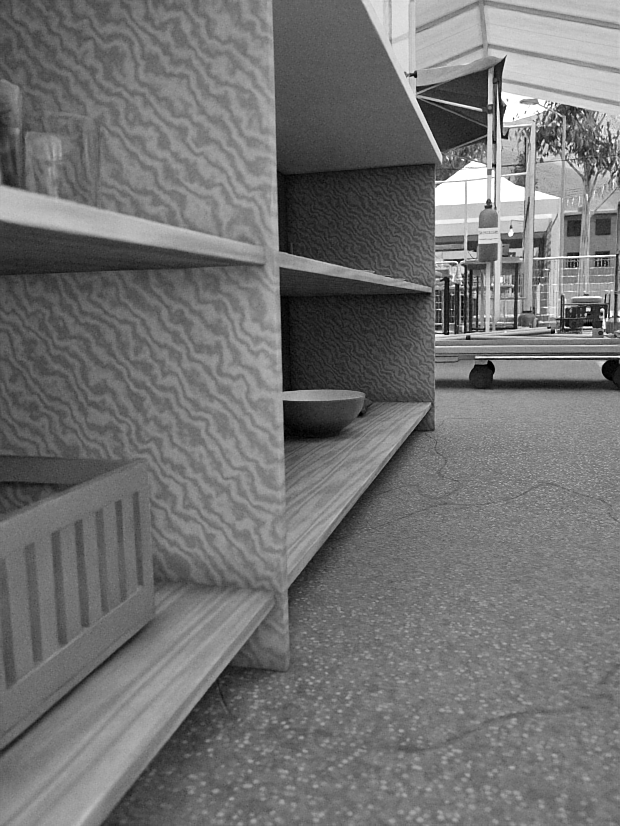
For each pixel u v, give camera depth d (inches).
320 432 69.53
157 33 30.01
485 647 34.39
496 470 71.49
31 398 34.07
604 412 108.31
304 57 51.69
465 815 23.05
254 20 28.86
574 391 135.41
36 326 33.47
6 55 32.01
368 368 96.42
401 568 45.08
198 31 29.53
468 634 35.79
